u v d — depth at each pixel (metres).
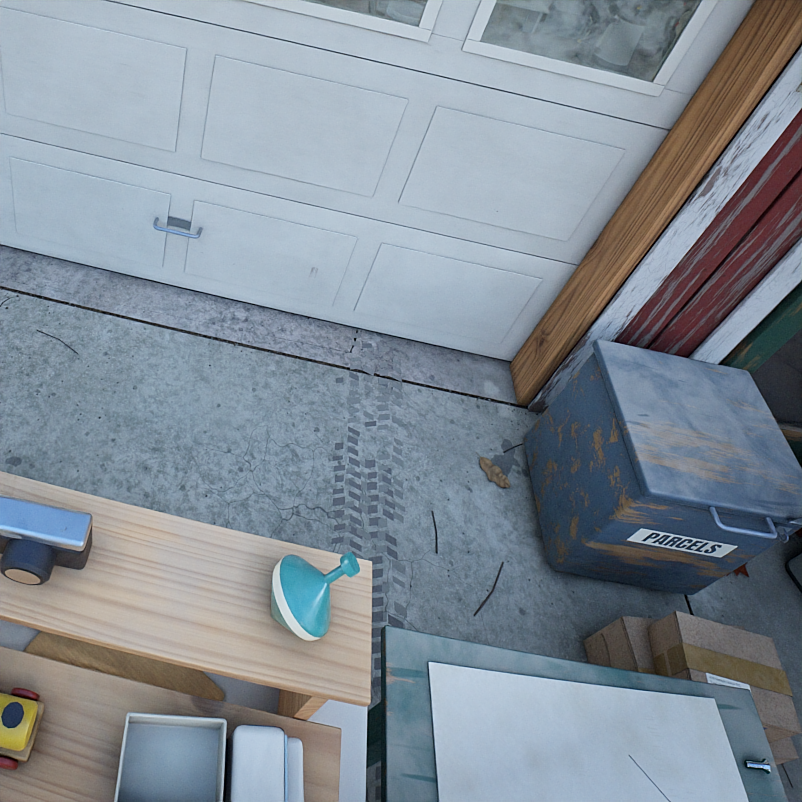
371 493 1.753
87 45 1.695
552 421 1.787
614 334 1.808
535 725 0.812
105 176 1.966
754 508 1.315
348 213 1.922
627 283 1.695
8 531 0.620
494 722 0.808
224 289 2.196
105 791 0.603
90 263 2.215
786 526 1.363
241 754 0.586
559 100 1.603
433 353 2.198
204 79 1.712
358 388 2.028
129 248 2.134
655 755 0.801
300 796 0.586
